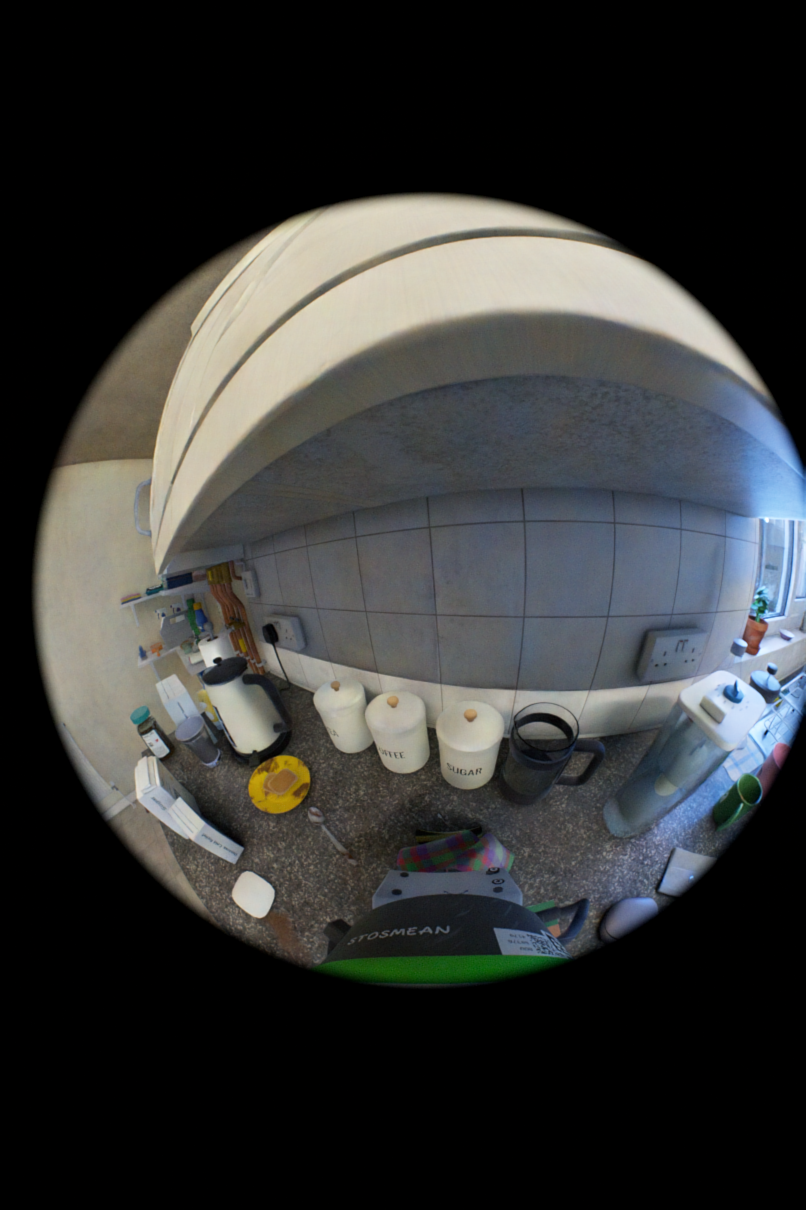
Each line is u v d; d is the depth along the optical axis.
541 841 0.151
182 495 0.059
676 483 0.123
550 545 0.281
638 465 0.118
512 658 0.343
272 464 0.114
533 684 0.341
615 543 0.242
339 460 0.140
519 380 0.060
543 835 0.160
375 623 0.419
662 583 0.220
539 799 0.216
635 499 0.212
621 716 0.288
